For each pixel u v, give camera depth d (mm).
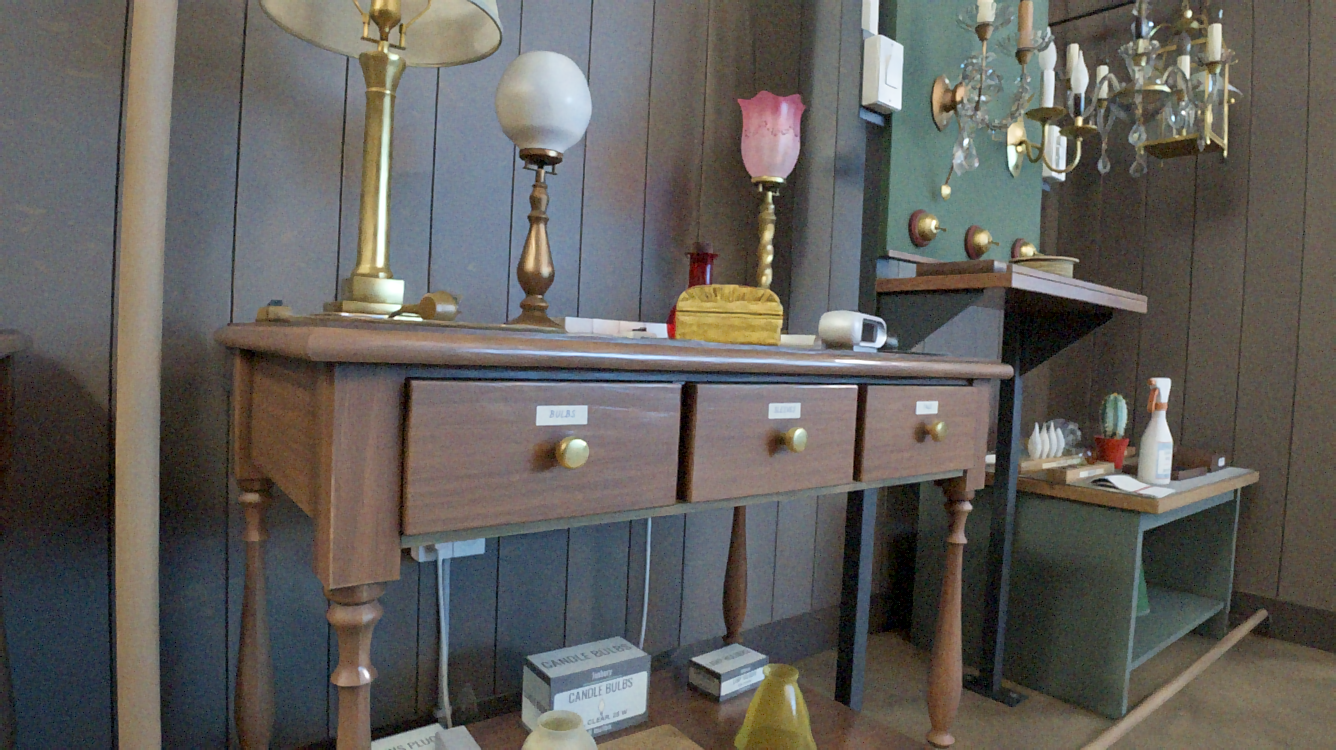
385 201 872
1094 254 2576
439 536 591
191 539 1048
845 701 1380
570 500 645
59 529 949
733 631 1484
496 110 1015
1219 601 2103
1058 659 1712
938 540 1974
